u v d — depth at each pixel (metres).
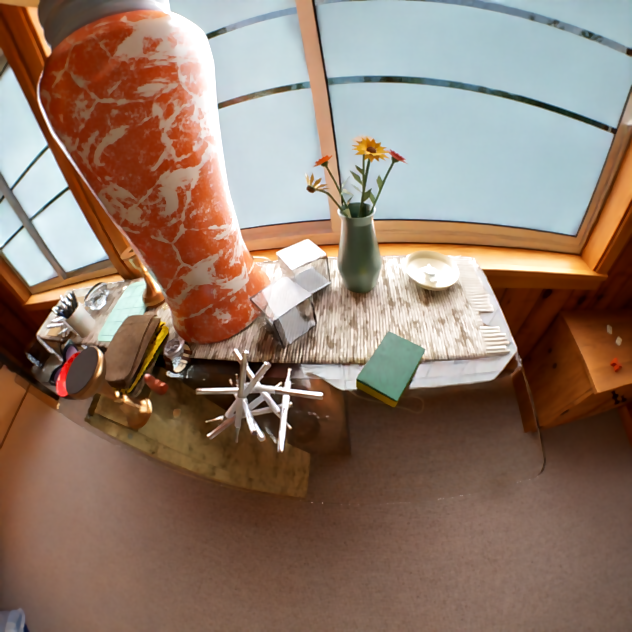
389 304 0.483
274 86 0.432
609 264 0.446
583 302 0.609
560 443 0.712
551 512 0.526
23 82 0.192
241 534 0.751
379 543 0.675
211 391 0.347
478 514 0.652
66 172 0.421
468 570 0.497
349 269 0.464
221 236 0.391
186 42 0.159
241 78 0.412
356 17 0.266
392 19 0.258
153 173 0.247
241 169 0.613
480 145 0.440
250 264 0.495
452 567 0.527
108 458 0.986
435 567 0.548
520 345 0.848
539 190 0.472
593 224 0.462
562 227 0.527
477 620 0.336
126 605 0.426
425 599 0.460
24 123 0.353
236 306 0.470
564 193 0.446
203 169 0.301
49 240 0.802
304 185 0.643
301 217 0.722
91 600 0.394
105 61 0.114
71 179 0.441
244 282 0.474
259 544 0.718
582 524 0.422
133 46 0.120
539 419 0.725
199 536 0.734
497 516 0.616
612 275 0.484
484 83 0.318
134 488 0.877
